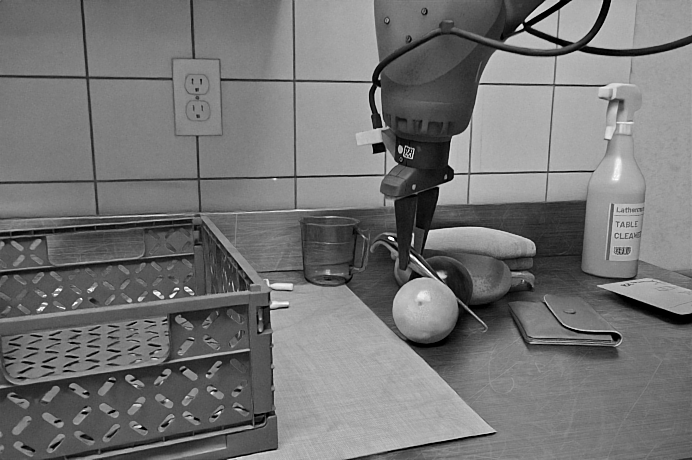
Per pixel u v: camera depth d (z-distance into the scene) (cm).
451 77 61.6
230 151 96.2
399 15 60.0
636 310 82.3
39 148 89.8
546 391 58.6
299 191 100.0
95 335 71.9
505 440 50.0
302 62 96.1
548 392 58.4
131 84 91.0
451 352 67.7
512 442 49.7
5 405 40.4
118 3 88.5
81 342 67.2
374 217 102.1
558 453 48.2
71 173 91.5
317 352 67.0
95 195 93.1
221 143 95.6
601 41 107.2
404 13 59.6
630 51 56.4
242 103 95.2
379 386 59.0
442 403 55.7
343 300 84.9
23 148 89.3
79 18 87.7
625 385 60.0
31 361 62.3
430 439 49.6
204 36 92.1
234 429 46.5
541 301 80.6
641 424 52.7
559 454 48.0
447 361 65.4
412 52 60.8
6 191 89.9
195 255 75.0
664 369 63.8
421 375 61.5
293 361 64.6
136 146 92.9
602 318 73.5
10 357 63.6
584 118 109.4
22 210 90.9
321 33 95.9
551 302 79.3
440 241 90.9
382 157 102.1
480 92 103.9
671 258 120.4
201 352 44.6
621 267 96.7
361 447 48.3
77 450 42.7
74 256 92.3
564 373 62.6
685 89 113.8
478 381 60.7
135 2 89.0
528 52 55.3
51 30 87.2
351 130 100.0
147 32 90.2
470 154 105.9
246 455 47.1
